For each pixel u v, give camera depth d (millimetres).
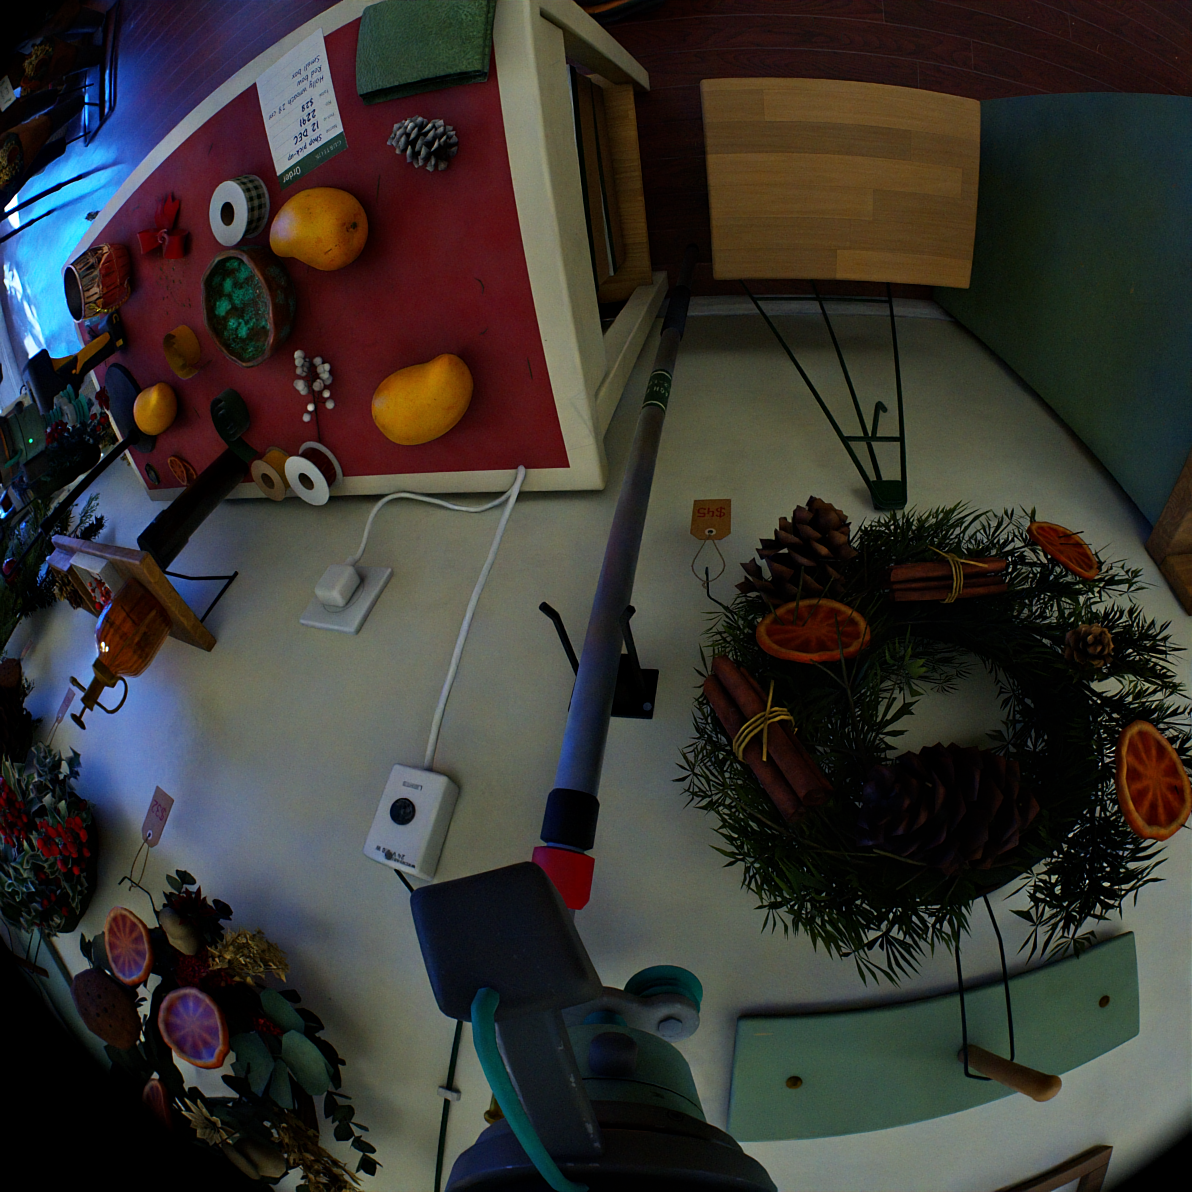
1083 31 493
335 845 235
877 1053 125
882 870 158
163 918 97
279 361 422
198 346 405
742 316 974
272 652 370
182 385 444
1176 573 325
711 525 402
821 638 249
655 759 298
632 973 188
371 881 220
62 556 329
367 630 394
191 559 493
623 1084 61
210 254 336
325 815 252
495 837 255
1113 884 119
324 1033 121
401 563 464
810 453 559
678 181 912
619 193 819
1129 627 210
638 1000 123
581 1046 77
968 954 168
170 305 369
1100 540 401
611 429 638
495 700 338
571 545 468
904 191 512
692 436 607
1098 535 407
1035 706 237
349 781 277
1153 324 347
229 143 261
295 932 175
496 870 62
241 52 577
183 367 406
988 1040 112
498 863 241
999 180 606
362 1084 99
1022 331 640
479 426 460
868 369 736
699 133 842
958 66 658
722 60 736
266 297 333
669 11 670
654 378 543
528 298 378
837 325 907
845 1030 140
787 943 197
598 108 678
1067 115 379
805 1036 141
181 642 372
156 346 404
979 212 703
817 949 191
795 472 532
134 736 263
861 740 210
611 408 580
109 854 149
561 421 450
